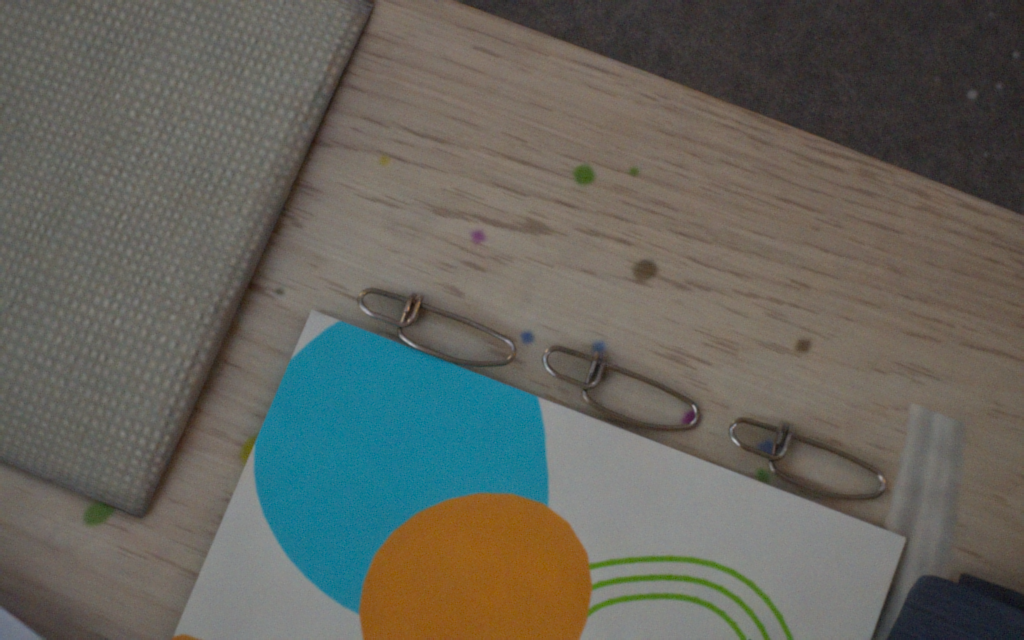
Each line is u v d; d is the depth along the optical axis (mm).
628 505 542
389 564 536
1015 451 551
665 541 539
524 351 555
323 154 567
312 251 560
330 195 564
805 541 540
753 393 553
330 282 558
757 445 550
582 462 544
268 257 559
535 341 555
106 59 568
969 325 560
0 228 551
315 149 567
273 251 560
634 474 544
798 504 543
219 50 571
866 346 557
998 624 523
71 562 537
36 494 541
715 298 560
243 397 550
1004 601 528
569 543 539
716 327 558
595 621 534
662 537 540
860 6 1560
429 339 555
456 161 568
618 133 571
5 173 555
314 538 537
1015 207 1523
